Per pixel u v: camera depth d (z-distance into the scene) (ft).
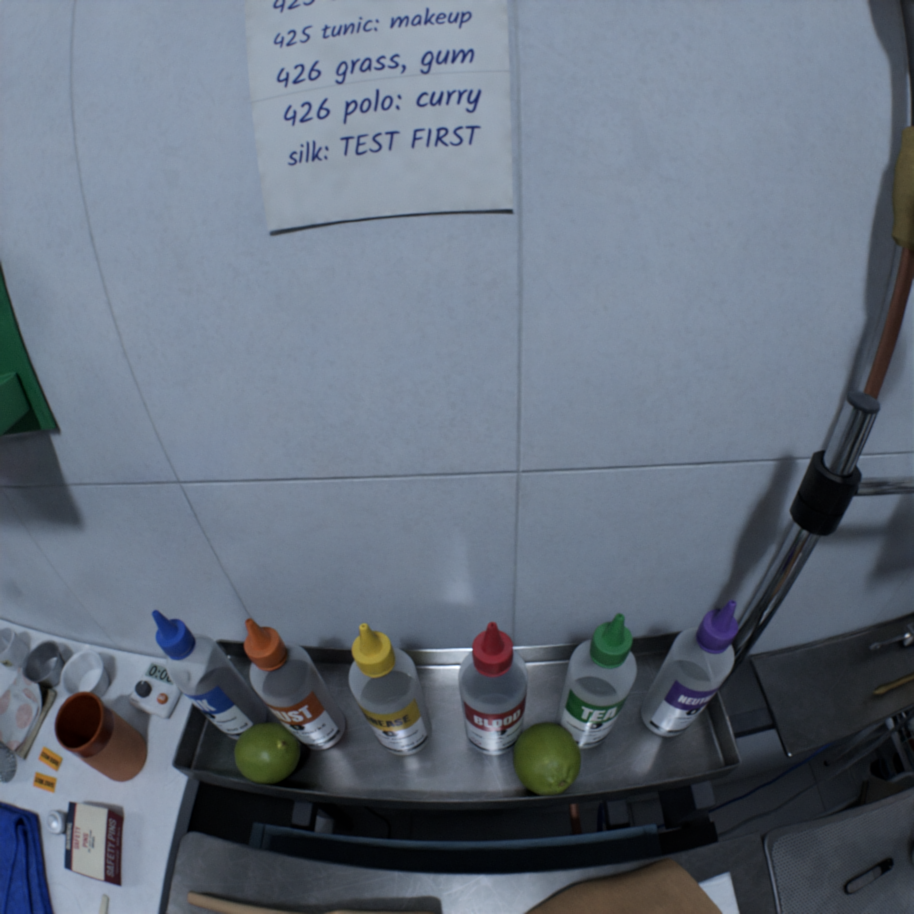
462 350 1.000
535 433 1.125
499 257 0.883
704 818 1.391
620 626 0.979
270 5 0.556
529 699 1.428
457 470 1.187
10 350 0.898
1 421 0.876
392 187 0.793
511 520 1.290
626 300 0.932
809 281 0.882
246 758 1.076
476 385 1.049
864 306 0.904
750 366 1.016
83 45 0.505
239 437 1.120
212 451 1.144
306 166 0.759
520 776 1.107
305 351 0.991
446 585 1.452
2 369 0.928
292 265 0.878
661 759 1.206
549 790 1.049
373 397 1.063
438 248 0.870
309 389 1.047
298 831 1.359
